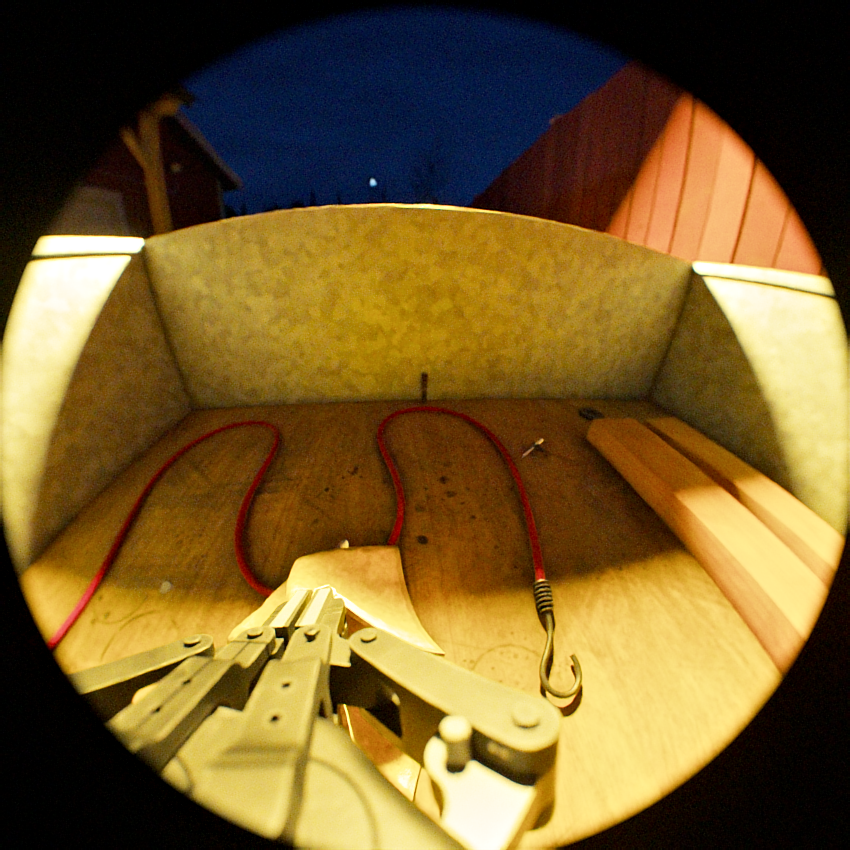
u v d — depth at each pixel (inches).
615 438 12.43
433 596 7.24
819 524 6.25
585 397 20.55
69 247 6.52
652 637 5.62
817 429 8.09
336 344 16.38
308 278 13.93
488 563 8.20
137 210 78.03
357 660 2.27
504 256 14.28
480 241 13.72
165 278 12.27
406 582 7.61
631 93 21.03
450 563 8.21
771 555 5.70
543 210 51.71
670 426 13.75
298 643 2.39
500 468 12.52
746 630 5.01
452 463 12.79
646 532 8.92
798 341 8.69
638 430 13.16
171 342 14.52
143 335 12.25
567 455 13.50
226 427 14.78
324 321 15.47
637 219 28.40
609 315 16.72
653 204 25.28
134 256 10.55
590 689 4.81
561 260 14.52
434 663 2.05
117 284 9.84
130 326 11.20
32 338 5.86
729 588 6.01
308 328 15.58
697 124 15.33
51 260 5.97
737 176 14.07
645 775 2.97
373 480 11.61
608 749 3.62
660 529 8.96
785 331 9.34
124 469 11.02
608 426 13.44
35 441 6.27
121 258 9.71
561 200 44.43
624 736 3.76
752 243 15.15
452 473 12.15
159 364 13.78
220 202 136.13
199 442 13.61
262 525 9.10
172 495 9.88
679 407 17.91
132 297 11.02
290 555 8.14
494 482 11.65
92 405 9.18
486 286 15.25
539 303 16.04
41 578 5.15
